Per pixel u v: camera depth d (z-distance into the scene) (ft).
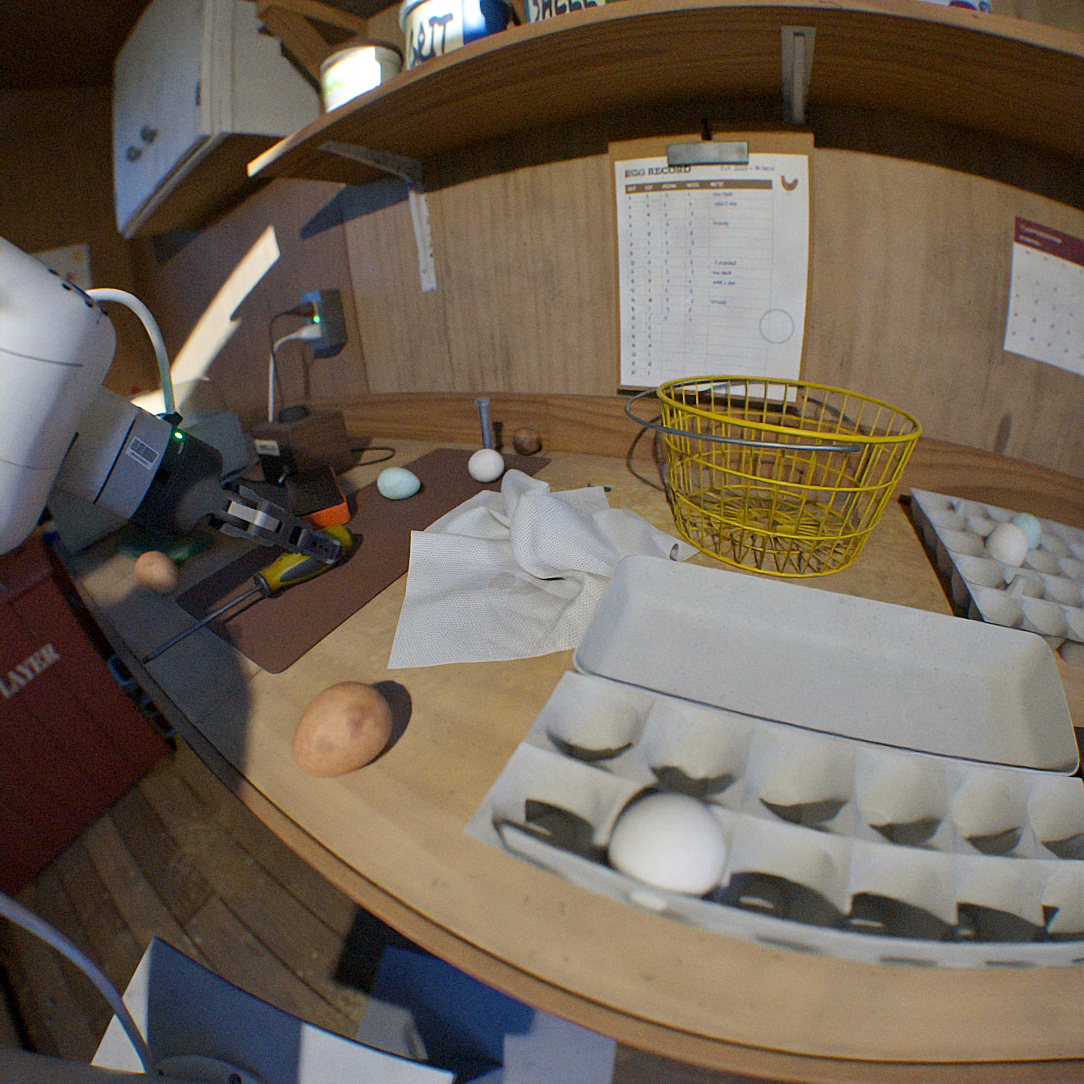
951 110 0.619
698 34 0.666
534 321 1.884
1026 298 0.878
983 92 0.450
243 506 0.910
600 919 0.475
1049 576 0.802
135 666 0.919
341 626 1.059
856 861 0.397
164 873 2.510
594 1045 1.695
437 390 2.317
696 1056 0.296
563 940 0.453
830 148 1.002
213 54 1.041
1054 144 0.463
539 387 2.043
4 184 1.522
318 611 1.101
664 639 0.899
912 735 0.615
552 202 1.561
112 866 2.405
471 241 1.800
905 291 1.141
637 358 1.689
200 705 0.819
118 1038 0.297
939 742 0.586
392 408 2.458
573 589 1.110
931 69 0.476
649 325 1.598
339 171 1.584
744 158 1.097
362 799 0.650
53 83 1.302
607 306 1.708
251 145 1.552
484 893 0.516
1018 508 1.191
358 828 0.603
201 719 0.791
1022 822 0.348
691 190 1.258
